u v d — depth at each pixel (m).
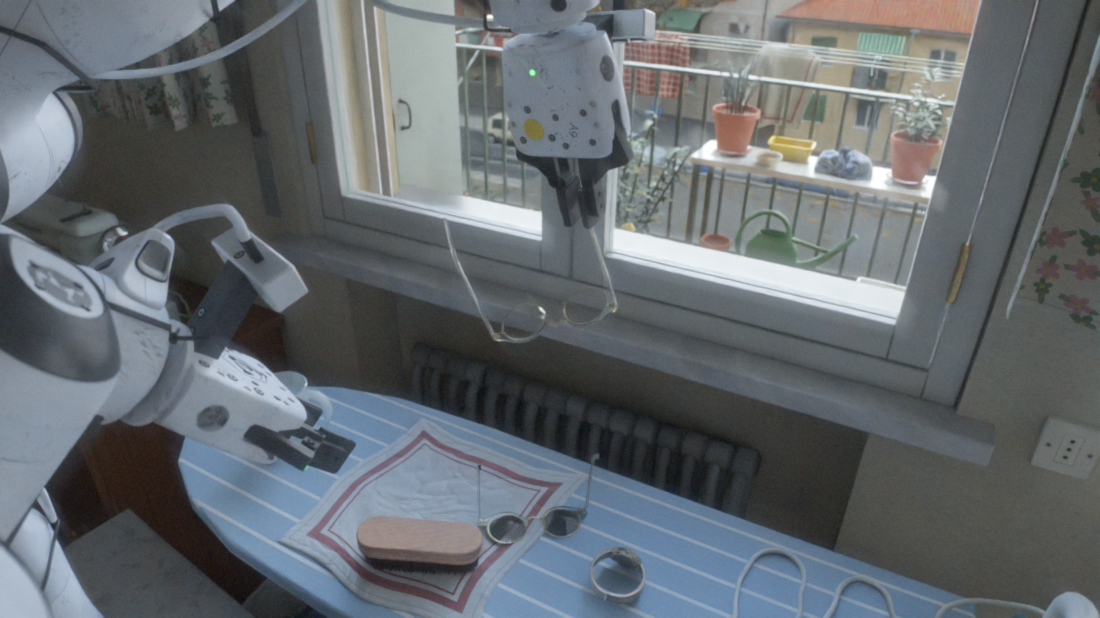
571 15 0.544
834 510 1.281
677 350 1.087
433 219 1.275
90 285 0.360
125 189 1.700
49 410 0.308
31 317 0.302
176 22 0.513
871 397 0.985
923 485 1.021
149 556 0.978
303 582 0.812
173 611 0.900
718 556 0.855
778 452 1.286
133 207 1.715
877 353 0.985
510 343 1.490
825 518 1.298
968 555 1.033
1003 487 0.963
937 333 0.932
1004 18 0.750
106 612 0.894
